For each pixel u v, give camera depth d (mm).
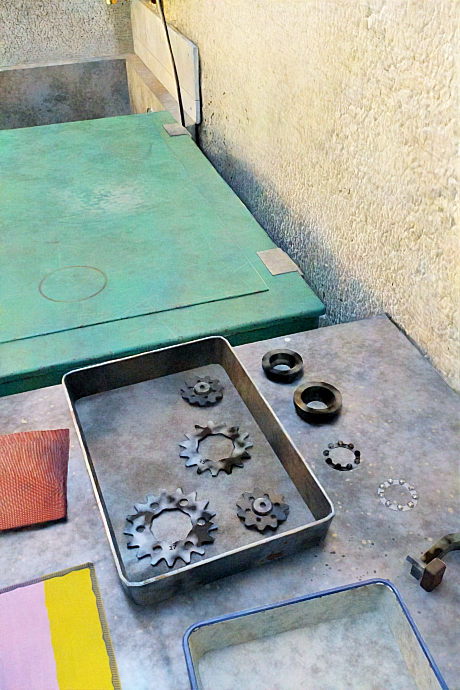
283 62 909
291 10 854
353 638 458
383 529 531
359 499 555
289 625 460
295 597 454
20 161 1096
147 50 1644
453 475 575
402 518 540
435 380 674
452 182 602
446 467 582
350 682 434
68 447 606
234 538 524
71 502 557
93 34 1763
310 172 900
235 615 442
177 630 466
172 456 594
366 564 506
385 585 461
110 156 1108
